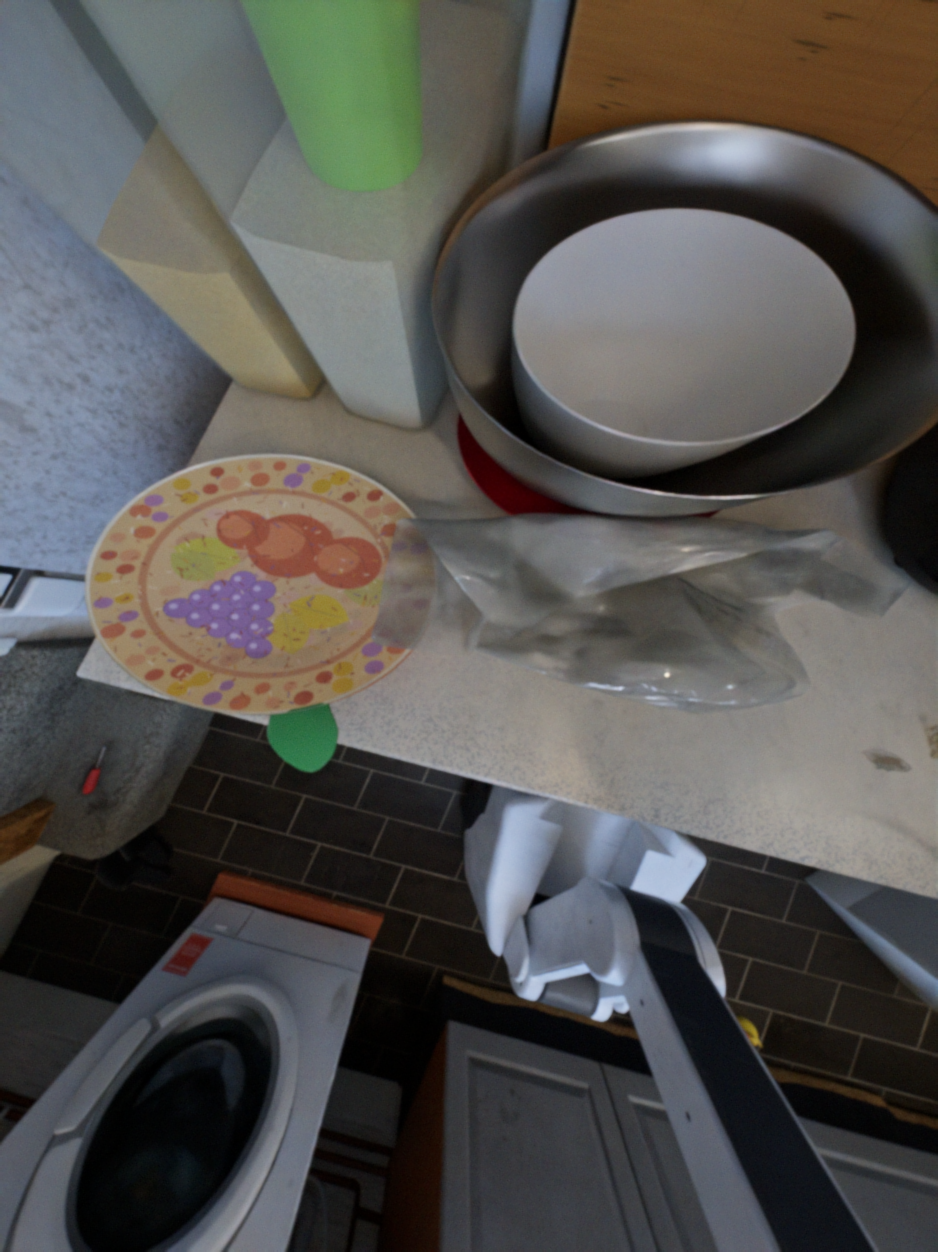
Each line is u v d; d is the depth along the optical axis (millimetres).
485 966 1082
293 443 277
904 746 256
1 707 758
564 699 259
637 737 257
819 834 251
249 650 223
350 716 259
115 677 262
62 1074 650
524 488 262
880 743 256
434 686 261
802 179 169
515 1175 693
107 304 234
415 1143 815
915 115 149
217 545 230
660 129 160
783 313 189
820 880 1073
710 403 235
